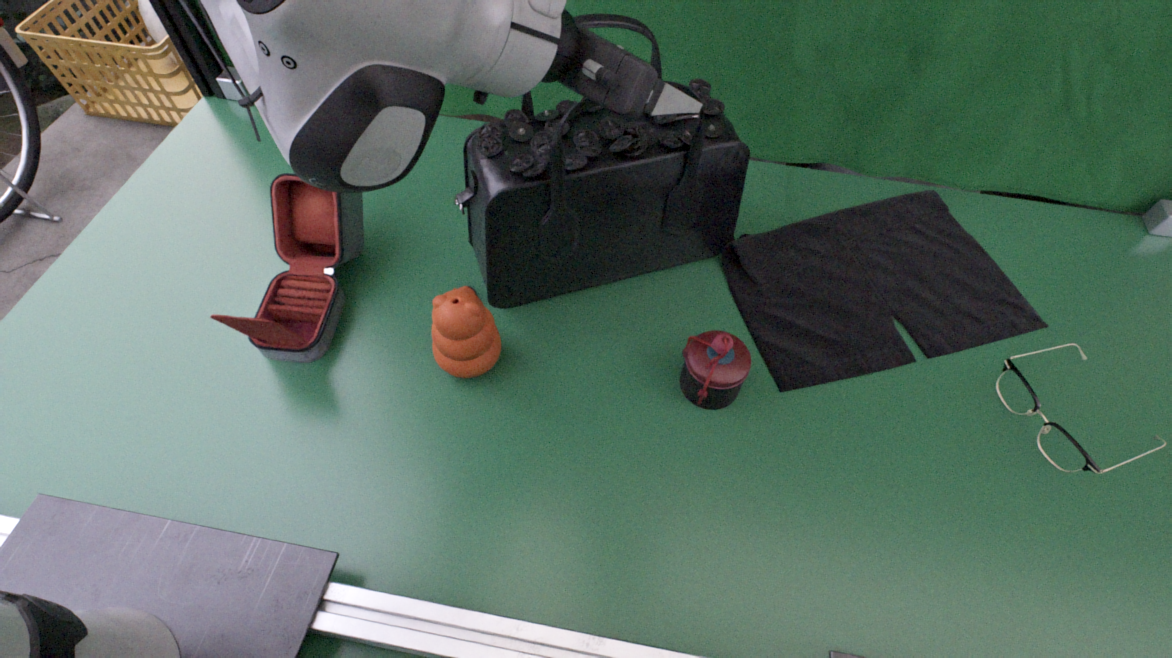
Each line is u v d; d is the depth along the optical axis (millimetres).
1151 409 711
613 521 616
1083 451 630
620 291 781
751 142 917
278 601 521
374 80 341
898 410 699
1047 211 893
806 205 882
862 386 715
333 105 346
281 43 315
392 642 512
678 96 504
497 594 574
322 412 672
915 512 632
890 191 905
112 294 751
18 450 636
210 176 872
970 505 639
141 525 552
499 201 611
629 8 786
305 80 335
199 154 897
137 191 850
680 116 668
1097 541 622
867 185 910
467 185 709
